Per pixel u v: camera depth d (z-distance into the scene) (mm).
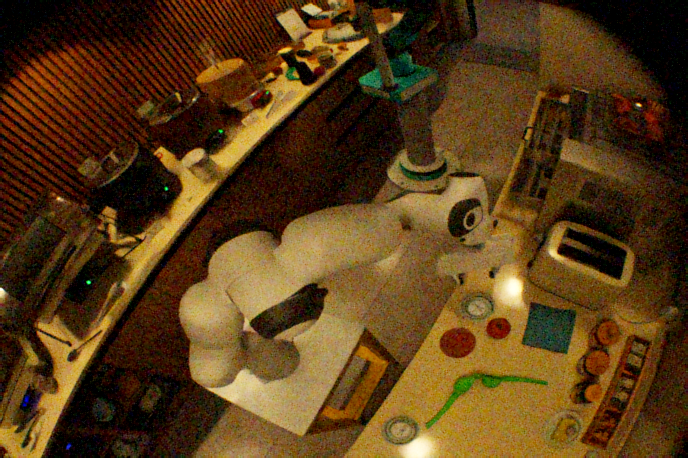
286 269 494
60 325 1423
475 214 662
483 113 2336
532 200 950
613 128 587
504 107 2309
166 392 1891
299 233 471
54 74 1058
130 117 1533
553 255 741
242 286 492
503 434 764
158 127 1357
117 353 1430
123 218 1585
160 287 1501
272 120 1568
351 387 1486
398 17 1866
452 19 2636
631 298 782
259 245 508
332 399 1485
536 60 2478
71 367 1290
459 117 2380
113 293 1358
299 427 972
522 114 2231
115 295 1309
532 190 973
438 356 912
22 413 1258
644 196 548
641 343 713
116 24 1118
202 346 635
